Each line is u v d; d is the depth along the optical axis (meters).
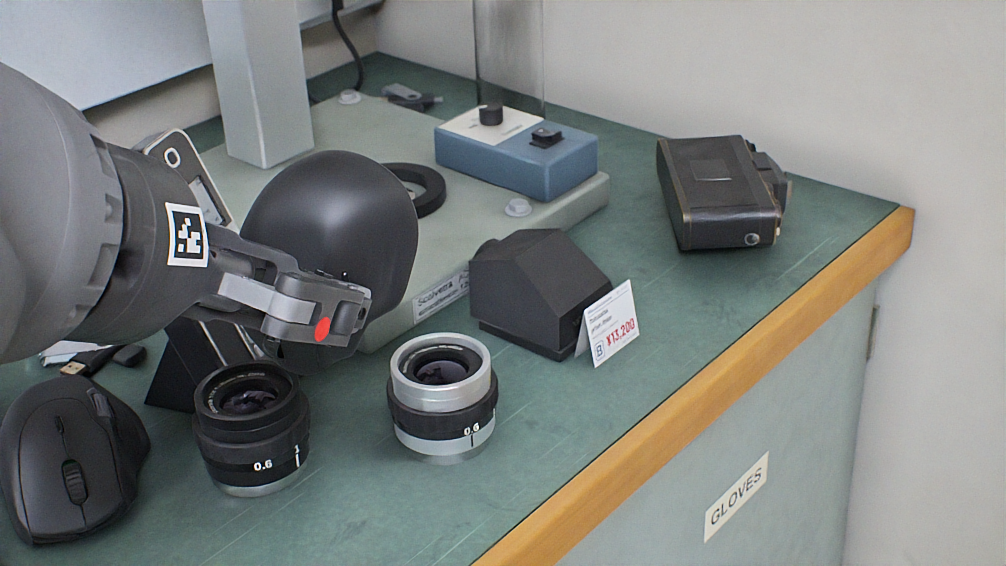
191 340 0.763
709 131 1.111
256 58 1.001
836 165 1.040
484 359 0.745
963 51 0.932
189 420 0.798
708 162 0.969
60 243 0.392
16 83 0.395
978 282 1.000
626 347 0.850
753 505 0.992
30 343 0.411
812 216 1.001
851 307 1.024
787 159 1.069
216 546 0.698
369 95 1.251
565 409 0.793
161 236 0.457
